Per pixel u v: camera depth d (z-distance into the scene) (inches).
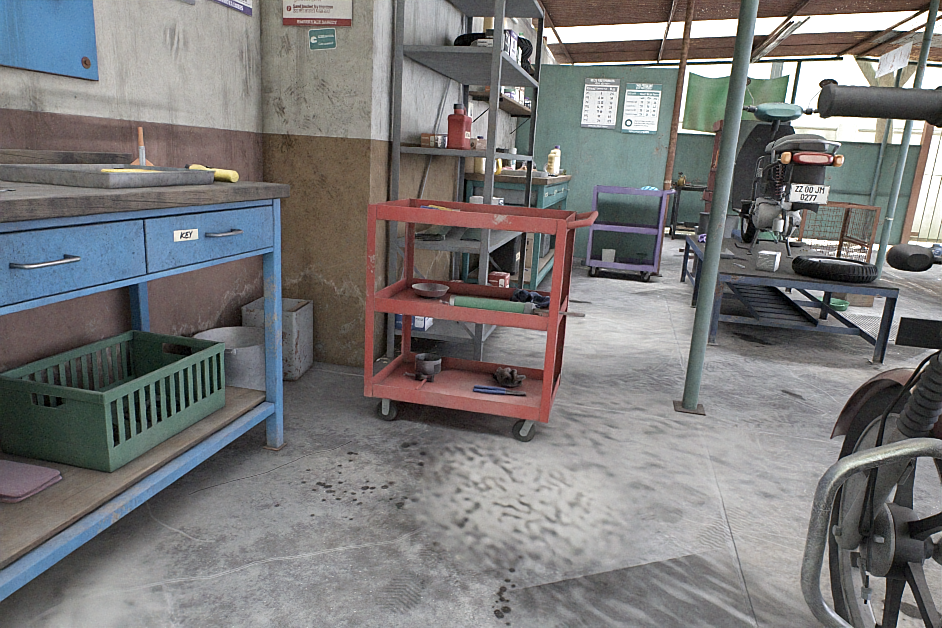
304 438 84.86
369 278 85.86
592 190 231.23
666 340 144.78
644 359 129.34
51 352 72.20
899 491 47.45
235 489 71.31
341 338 113.48
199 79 91.38
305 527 64.99
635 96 220.69
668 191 221.26
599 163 228.62
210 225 62.99
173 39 85.43
